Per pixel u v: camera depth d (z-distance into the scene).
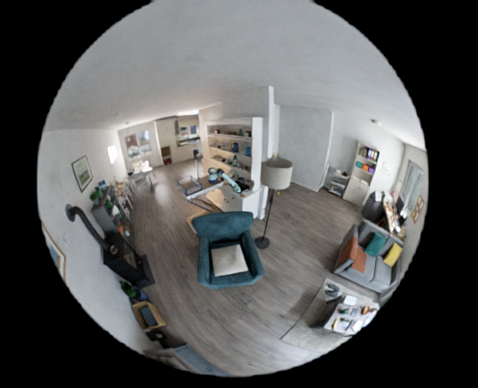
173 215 2.711
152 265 1.495
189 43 0.357
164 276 1.364
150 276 1.289
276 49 0.437
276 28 0.217
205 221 1.487
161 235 2.140
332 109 1.980
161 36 0.206
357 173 2.436
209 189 1.982
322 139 2.713
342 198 2.884
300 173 3.663
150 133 5.110
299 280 1.261
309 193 3.311
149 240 1.975
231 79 1.169
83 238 0.526
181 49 0.402
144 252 1.695
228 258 1.235
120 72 0.341
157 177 4.687
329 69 0.457
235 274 1.176
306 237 1.986
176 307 0.926
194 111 4.834
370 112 0.839
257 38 0.344
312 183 3.411
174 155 5.964
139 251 1.684
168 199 3.295
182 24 0.166
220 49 0.485
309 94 1.399
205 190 1.925
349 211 2.332
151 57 0.371
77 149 0.724
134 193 3.367
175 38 0.268
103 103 0.632
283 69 0.751
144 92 0.987
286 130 3.520
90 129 1.158
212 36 0.324
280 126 3.628
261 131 1.760
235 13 0.135
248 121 1.629
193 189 1.907
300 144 3.327
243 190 2.142
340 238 1.724
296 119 3.103
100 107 0.668
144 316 0.544
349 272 0.821
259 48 0.460
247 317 0.869
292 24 0.147
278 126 3.629
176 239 2.095
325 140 2.651
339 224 2.058
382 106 0.391
